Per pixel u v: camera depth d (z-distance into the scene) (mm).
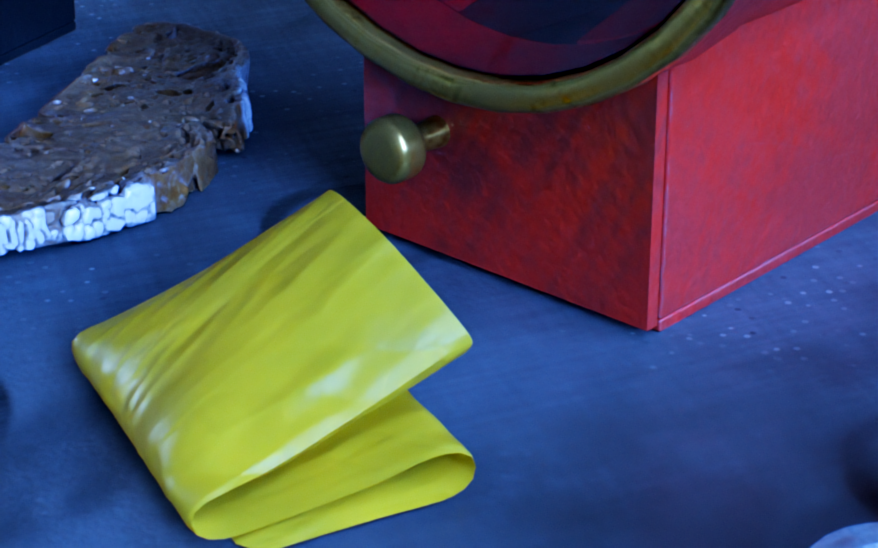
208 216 651
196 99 701
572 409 541
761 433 529
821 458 517
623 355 567
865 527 432
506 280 609
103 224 632
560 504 499
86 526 490
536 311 591
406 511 496
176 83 716
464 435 529
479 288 605
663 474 511
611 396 547
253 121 723
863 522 490
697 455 519
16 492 503
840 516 493
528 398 546
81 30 813
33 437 527
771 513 494
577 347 572
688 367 561
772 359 565
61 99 705
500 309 593
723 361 564
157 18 825
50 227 623
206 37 752
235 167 686
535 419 536
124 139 673
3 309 593
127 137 674
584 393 548
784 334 578
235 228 643
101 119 688
